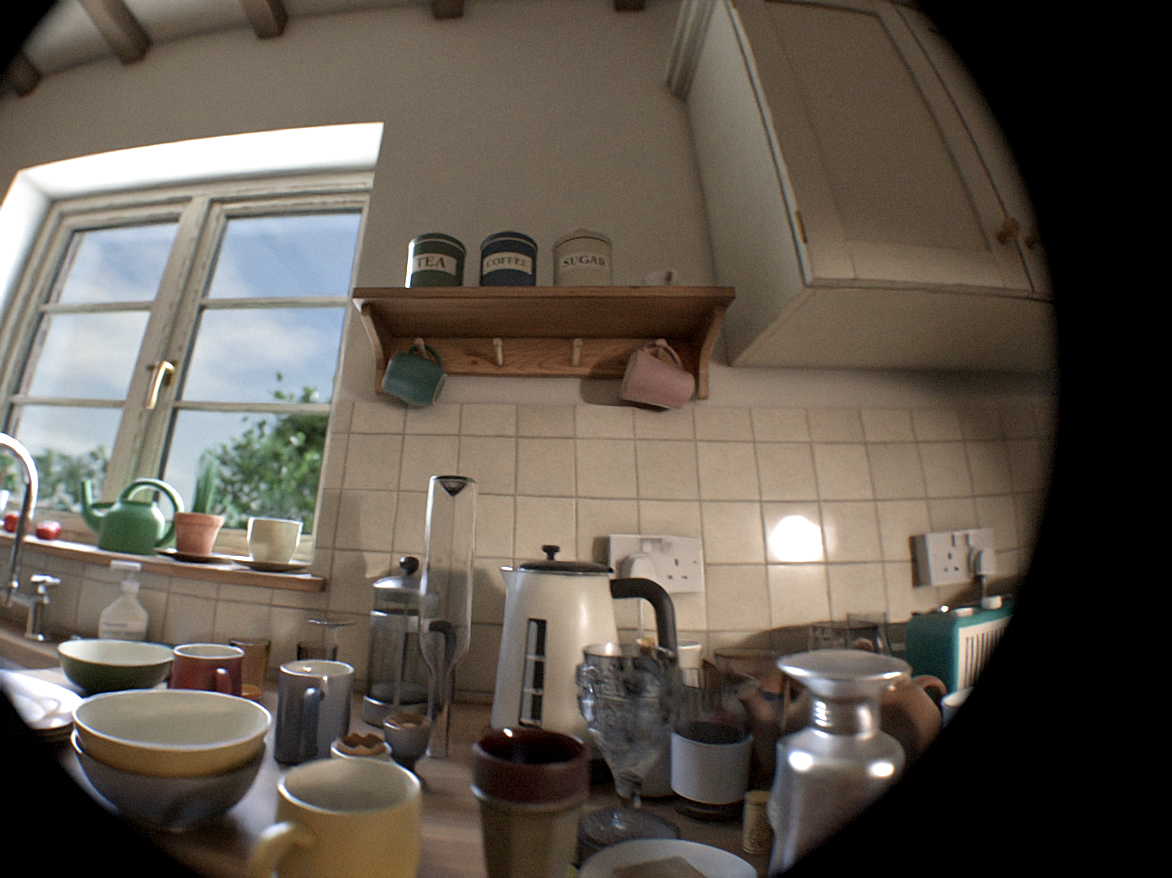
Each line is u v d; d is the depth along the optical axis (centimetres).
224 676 49.5
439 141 114.8
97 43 141.1
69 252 144.1
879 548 75.8
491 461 87.0
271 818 35.0
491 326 89.6
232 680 52.2
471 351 93.4
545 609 53.8
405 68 125.1
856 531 77.1
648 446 85.4
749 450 83.5
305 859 23.2
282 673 49.7
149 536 94.8
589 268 83.7
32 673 56.8
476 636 77.6
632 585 56.4
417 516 84.9
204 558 88.5
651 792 41.8
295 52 132.6
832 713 23.8
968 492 76.8
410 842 25.6
